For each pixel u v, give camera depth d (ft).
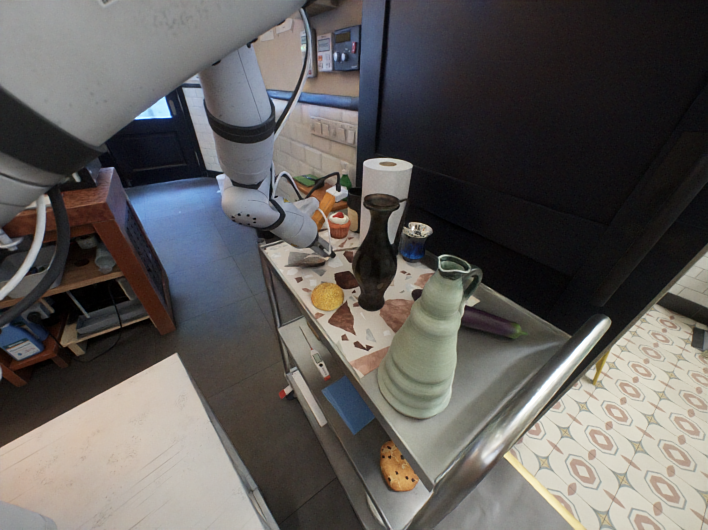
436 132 2.314
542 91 1.615
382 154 2.974
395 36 2.355
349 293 1.930
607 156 1.468
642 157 1.361
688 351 4.901
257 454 3.425
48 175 0.428
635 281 1.510
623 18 1.272
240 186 1.239
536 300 2.047
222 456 1.125
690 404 4.075
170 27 0.405
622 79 1.335
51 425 1.212
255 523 0.956
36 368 4.374
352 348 1.531
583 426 3.782
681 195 1.152
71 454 1.120
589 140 1.508
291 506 3.012
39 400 3.943
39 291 0.651
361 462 2.022
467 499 3.091
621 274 1.405
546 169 1.724
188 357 4.600
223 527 0.946
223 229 8.558
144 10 0.371
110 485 1.038
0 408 3.838
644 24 1.227
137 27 0.377
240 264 6.950
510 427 0.876
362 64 2.753
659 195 1.333
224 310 5.553
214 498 1.011
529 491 3.163
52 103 0.364
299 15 3.446
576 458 3.455
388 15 2.347
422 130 2.429
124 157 11.006
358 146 3.239
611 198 1.508
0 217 0.421
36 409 3.836
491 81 1.830
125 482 1.046
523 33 1.604
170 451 1.136
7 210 0.420
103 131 0.449
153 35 0.397
